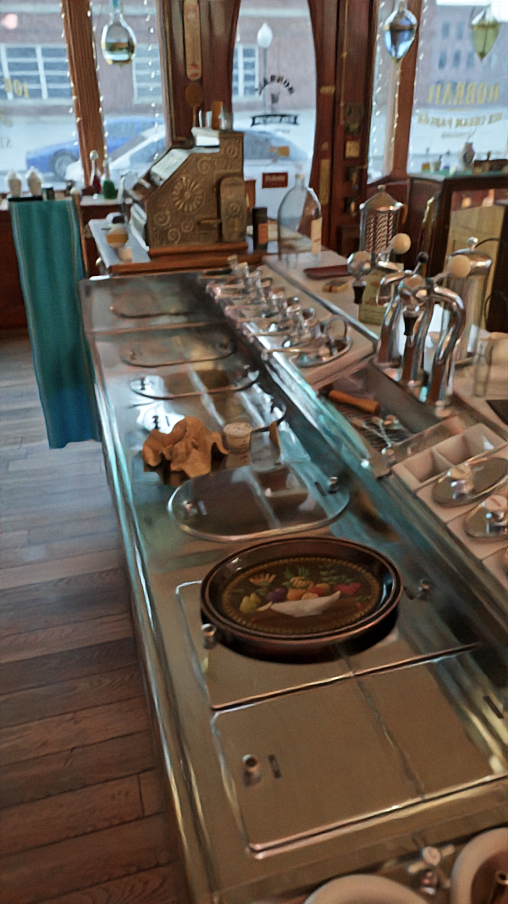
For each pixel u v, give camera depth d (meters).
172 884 1.583
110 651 2.253
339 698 1.037
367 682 1.063
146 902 1.548
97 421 2.897
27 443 3.630
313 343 1.807
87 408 2.911
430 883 0.807
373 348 1.816
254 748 0.959
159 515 1.525
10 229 5.101
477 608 1.181
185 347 2.521
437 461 1.322
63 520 2.960
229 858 0.835
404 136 6.095
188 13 4.525
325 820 0.862
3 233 5.107
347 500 1.552
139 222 2.887
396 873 0.835
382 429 1.554
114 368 2.363
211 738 0.992
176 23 4.564
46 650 2.262
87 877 1.599
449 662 1.099
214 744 0.982
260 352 2.304
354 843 0.849
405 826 0.868
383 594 1.236
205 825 0.872
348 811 0.873
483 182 5.528
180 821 0.874
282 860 0.832
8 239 5.136
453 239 4.488
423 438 1.400
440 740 0.966
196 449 1.765
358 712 1.013
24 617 2.408
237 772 0.925
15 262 5.227
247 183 3.555
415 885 0.822
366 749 0.955
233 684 1.064
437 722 0.994
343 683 1.063
